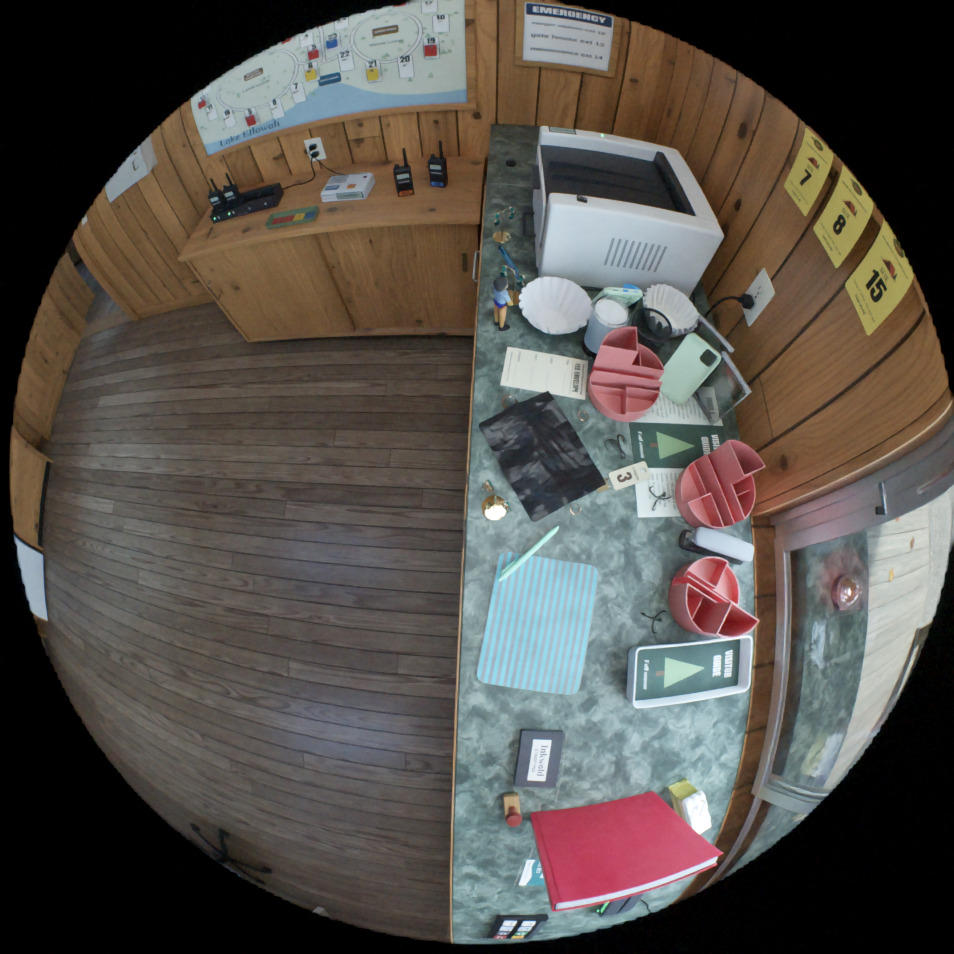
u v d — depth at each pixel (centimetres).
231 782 126.1
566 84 92.9
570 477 73.1
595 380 76.8
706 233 64.7
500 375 80.0
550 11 55.0
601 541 70.4
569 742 59.9
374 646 149.6
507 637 65.3
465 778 58.0
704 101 61.5
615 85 89.4
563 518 71.7
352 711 141.3
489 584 68.4
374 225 117.9
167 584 154.3
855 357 40.8
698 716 60.2
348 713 141.0
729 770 55.8
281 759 132.8
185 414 180.3
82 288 195.8
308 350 189.3
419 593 156.0
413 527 163.7
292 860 112.5
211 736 133.2
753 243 63.7
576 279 83.4
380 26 62.4
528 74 90.3
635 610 66.7
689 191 68.3
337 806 127.0
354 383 183.2
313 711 140.6
